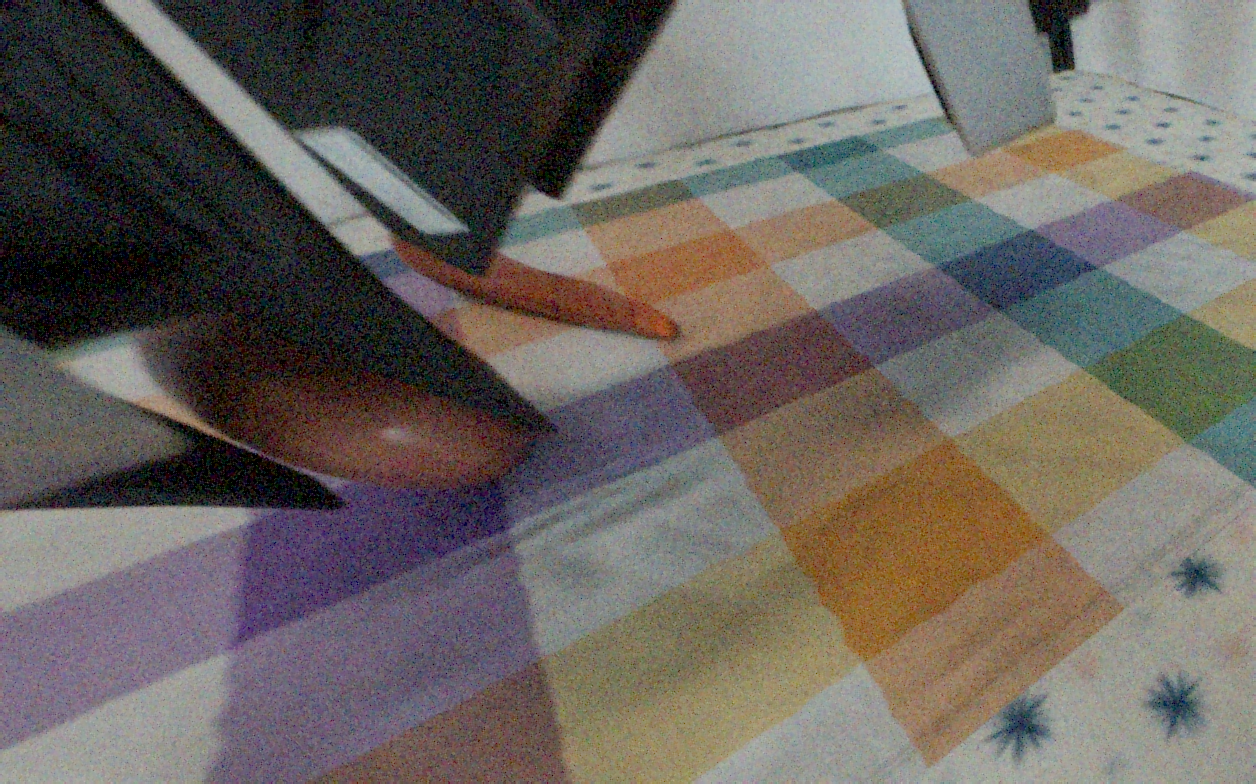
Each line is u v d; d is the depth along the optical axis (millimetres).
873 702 118
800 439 171
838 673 122
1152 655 125
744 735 114
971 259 246
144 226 76
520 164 88
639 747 112
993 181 306
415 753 112
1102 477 160
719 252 253
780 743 113
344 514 152
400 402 125
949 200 289
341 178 88
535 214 281
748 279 236
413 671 123
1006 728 115
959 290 229
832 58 377
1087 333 208
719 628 129
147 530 149
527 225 272
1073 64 463
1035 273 238
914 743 112
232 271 82
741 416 179
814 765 110
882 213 279
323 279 89
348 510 153
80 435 53
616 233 266
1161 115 384
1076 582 137
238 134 247
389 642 128
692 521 150
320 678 122
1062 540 146
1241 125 369
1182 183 302
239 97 243
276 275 84
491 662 124
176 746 113
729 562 142
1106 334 208
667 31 317
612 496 156
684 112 341
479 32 78
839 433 173
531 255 252
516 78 75
